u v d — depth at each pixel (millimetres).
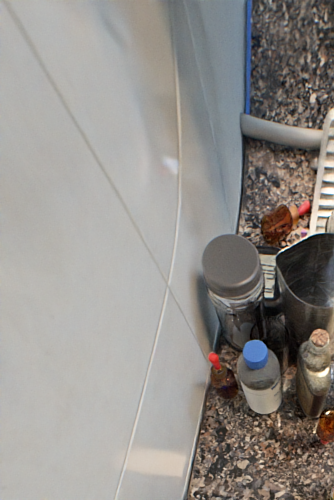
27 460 231
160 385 403
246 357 403
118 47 347
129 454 351
